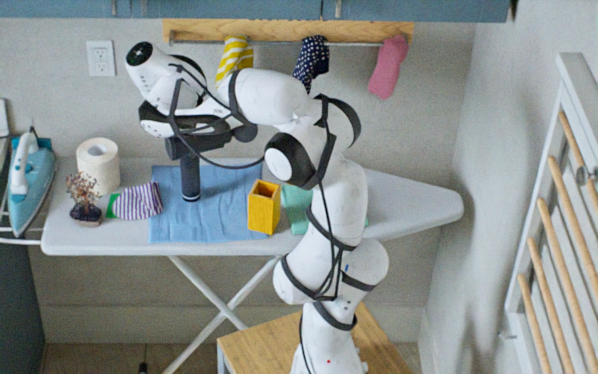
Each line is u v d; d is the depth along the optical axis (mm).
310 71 2592
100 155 2626
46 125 2809
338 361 2252
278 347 2415
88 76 2708
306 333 2239
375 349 2422
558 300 1950
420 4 2227
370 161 2942
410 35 2647
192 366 3334
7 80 2705
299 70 2620
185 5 2204
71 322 3320
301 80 2615
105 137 2845
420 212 2613
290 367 2370
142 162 2722
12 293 2901
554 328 1842
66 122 2805
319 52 2588
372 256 2128
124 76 2714
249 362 2376
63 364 3315
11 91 2729
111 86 2733
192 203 2602
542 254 2058
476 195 2650
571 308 1746
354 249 2041
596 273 1652
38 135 2830
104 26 2609
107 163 2558
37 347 3257
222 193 2637
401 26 2628
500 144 2402
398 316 3365
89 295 3260
